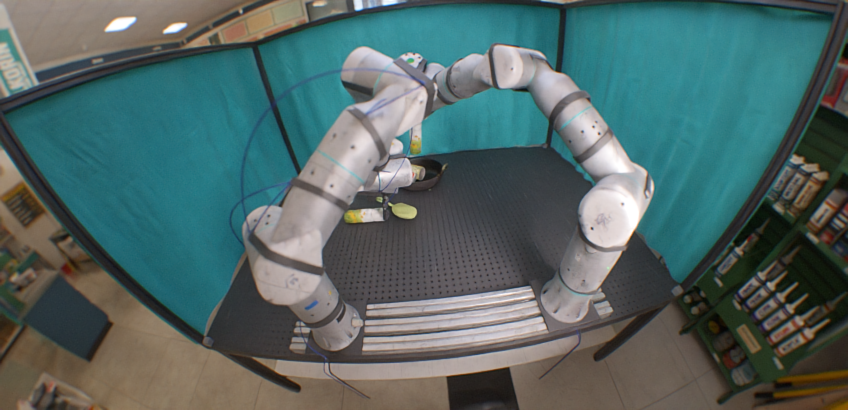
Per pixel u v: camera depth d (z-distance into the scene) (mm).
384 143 393
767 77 229
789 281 465
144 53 3915
